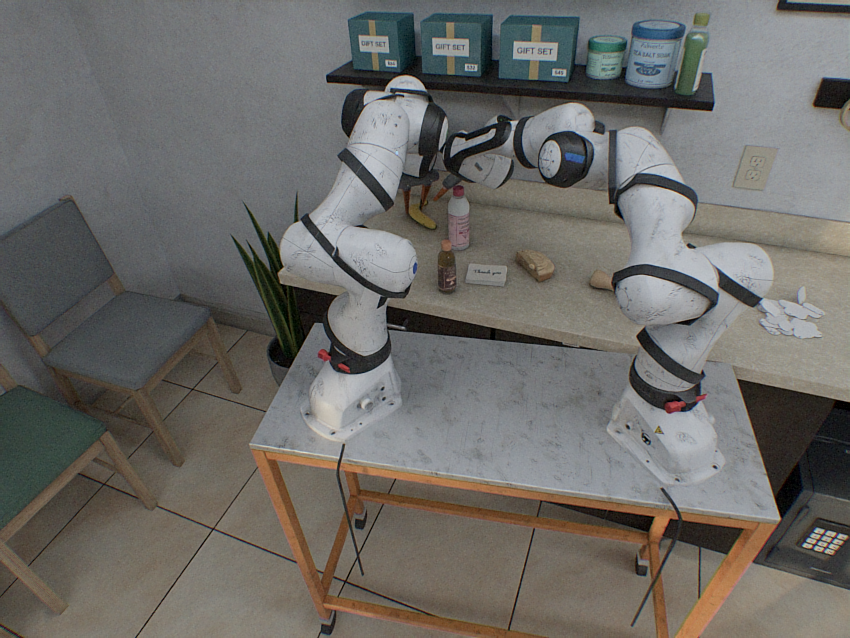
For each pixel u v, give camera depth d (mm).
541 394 1136
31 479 1554
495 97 1623
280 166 2084
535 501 1957
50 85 1996
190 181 2313
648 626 1608
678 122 1478
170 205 2453
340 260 908
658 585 1507
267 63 1835
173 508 2004
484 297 1439
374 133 956
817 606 1618
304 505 1991
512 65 1381
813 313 1319
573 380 1162
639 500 935
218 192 2291
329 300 1626
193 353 2365
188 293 2814
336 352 1064
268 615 1691
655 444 969
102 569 1829
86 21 2004
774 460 1370
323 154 1977
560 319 1354
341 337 1027
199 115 2078
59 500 2050
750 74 1347
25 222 1882
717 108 1421
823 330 1273
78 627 1681
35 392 1844
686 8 1314
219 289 2694
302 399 1159
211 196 2321
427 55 1447
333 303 1036
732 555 1003
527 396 1134
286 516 1232
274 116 1955
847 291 1382
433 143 1070
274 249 2102
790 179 1457
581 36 1439
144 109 2163
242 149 2102
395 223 1767
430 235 1698
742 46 1318
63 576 1814
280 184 2139
